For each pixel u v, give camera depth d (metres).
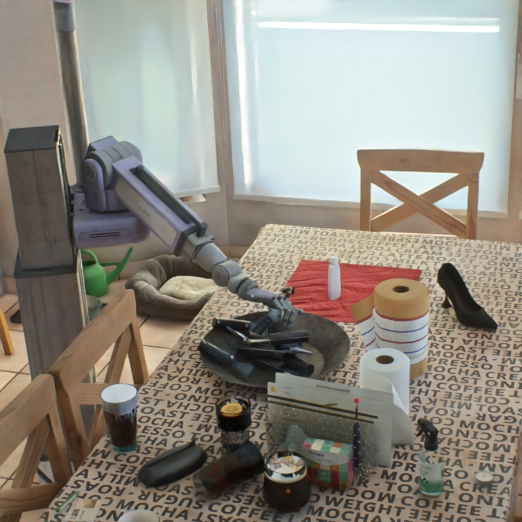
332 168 4.937
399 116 4.734
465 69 4.557
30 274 3.141
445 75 4.594
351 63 4.699
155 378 2.827
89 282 4.997
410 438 2.483
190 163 5.048
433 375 2.779
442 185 4.002
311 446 2.342
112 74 4.765
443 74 4.595
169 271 5.069
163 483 2.396
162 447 2.536
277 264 3.456
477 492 2.322
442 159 3.960
